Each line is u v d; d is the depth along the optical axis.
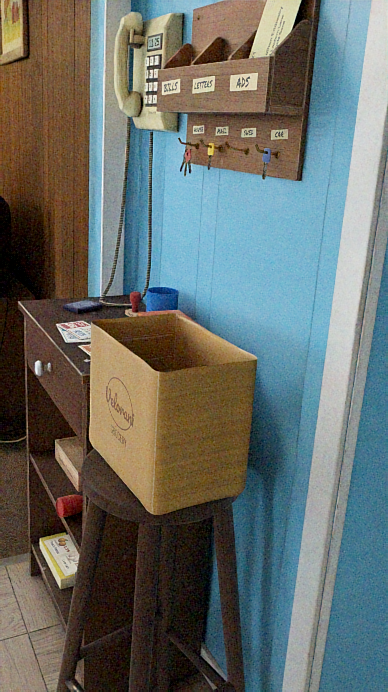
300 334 1.105
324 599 1.113
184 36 1.387
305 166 1.052
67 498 1.459
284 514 1.199
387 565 1.166
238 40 1.176
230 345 1.012
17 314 2.620
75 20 2.027
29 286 2.928
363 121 0.907
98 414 1.093
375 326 0.975
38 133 2.551
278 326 1.163
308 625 1.138
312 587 1.117
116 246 1.630
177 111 1.263
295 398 1.135
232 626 1.147
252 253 1.219
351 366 0.979
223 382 0.931
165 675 1.432
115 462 1.041
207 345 1.075
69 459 1.610
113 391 1.022
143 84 1.488
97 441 1.105
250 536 1.319
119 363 0.989
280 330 1.158
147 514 0.961
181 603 1.470
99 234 1.689
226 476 0.987
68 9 2.080
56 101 2.290
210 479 0.973
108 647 1.414
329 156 0.997
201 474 0.962
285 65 0.988
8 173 3.122
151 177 1.563
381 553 1.148
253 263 1.219
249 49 1.098
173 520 0.965
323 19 0.982
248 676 1.379
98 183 1.661
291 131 1.058
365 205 0.918
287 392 1.155
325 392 1.037
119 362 0.988
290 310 1.125
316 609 1.116
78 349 1.306
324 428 1.048
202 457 0.953
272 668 1.286
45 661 1.570
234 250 1.278
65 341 1.345
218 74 1.110
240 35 1.169
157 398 0.886
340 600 1.137
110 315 1.554
